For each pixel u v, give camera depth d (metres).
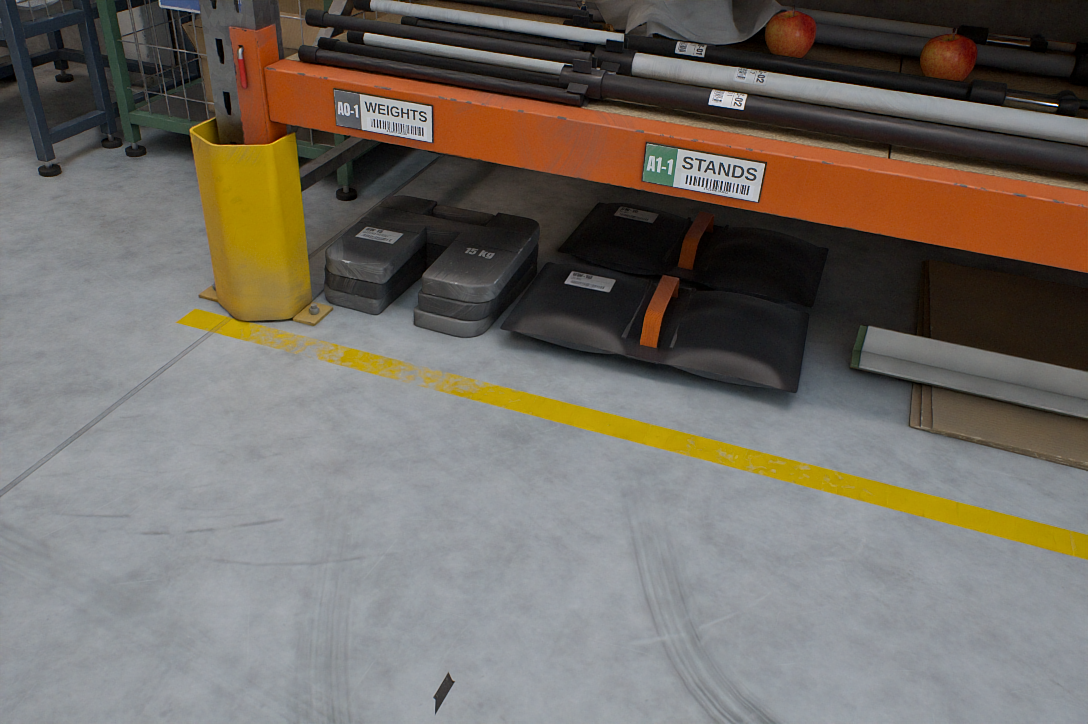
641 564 1.088
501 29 1.361
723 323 1.404
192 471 1.185
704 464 1.248
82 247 1.679
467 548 1.095
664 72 1.300
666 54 1.411
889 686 0.960
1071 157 1.069
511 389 1.372
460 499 1.166
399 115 1.270
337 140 1.844
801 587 1.070
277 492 1.160
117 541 1.077
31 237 1.702
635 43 1.417
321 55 1.318
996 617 1.046
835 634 1.014
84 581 1.024
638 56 1.309
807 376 1.441
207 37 1.317
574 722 0.906
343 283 1.514
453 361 1.427
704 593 1.055
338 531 1.108
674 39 1.492
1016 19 1.755
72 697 0.901
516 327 1.435
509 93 1.250
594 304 1.442
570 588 1.051
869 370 1.427
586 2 1.664
